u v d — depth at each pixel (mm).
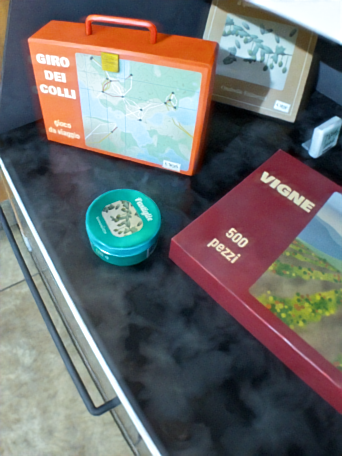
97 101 496
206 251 381
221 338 345
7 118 610
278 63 591
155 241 422
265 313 323
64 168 547
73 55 461
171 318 367
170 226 457
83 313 378
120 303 384
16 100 598
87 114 520
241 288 345
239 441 269
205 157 546
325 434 260
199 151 501
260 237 388
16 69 564
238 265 365
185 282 397
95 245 415
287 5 194
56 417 596
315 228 389
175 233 448
